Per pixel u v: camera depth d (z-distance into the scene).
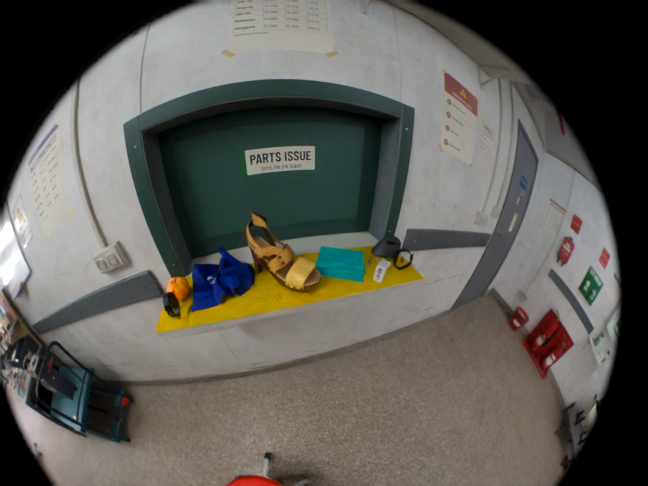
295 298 0.485
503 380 0.938
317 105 0.351
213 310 0.455
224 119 0.342
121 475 0.379
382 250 0.619
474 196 0.628
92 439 0.454
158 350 0.817
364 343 1.354
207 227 0.591
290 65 0.202
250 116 0.360
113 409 0.652
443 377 1.128
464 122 0.321
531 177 0.498
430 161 0.480
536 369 0.831
